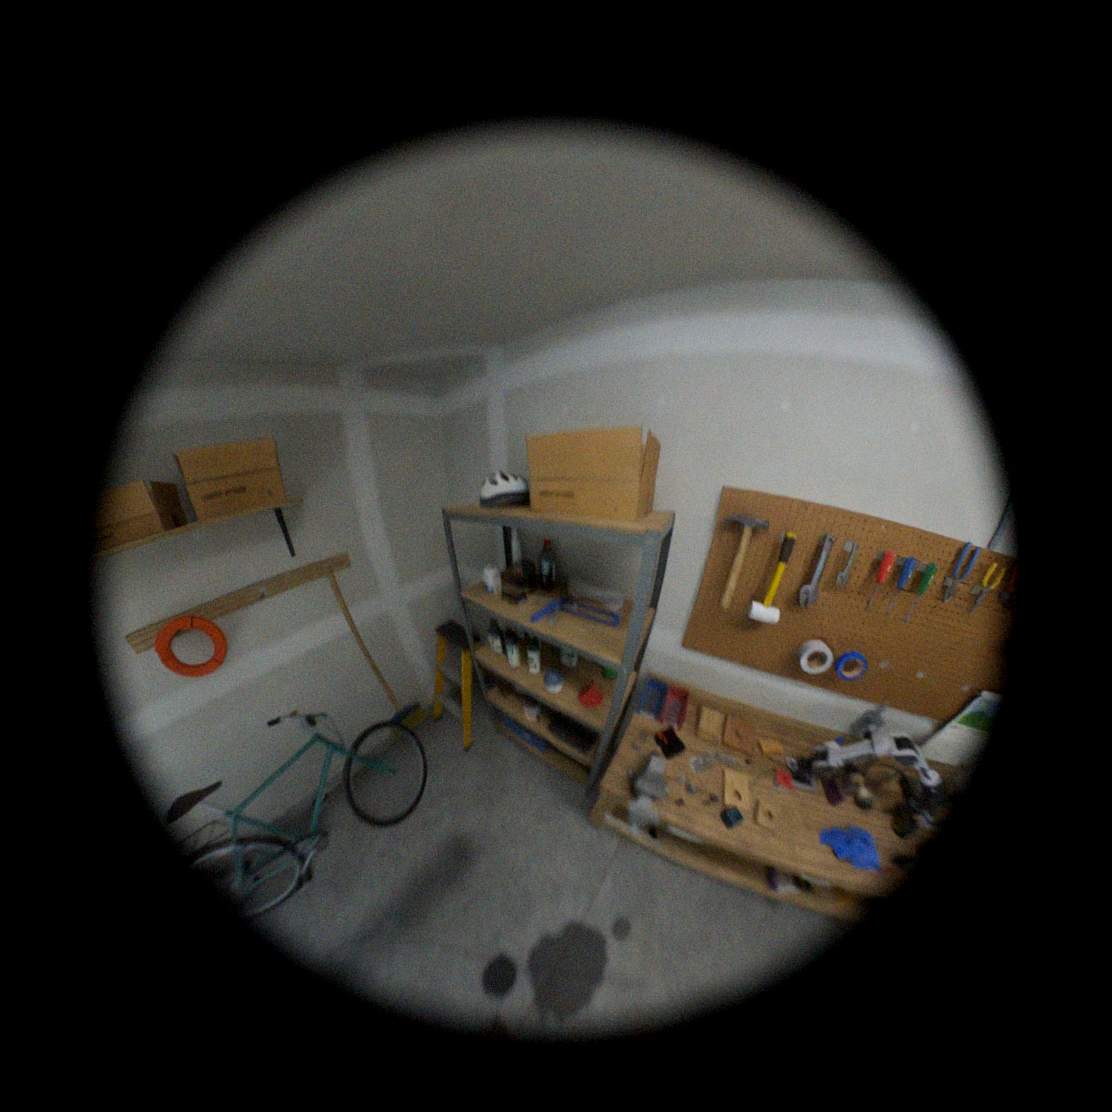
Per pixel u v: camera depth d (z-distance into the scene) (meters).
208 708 0.478
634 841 0.935
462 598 1.085
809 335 0.309
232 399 0.409
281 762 0.758
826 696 0.593
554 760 1.378
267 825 0.456
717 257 0.282
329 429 0.790
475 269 0.389
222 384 0.357
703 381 0.543
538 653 1.104
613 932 0.522
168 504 0.286
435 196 0.163
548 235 0.295
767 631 0.679
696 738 0.796
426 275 0.375
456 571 1.063
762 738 0.724
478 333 0.728
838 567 0.476
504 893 0.701
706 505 0.698
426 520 1.425
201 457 0.316
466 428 1.185
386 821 0.830
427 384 1.117
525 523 0.682
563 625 0.851
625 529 0.517
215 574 0.516
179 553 0.383
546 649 1.311
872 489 0.362
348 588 1.084
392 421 1.040
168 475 0.299
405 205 0.165
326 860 0.631
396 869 0.715
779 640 0.658
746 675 0.795
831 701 0.582
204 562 0.472
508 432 1.041
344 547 1.023
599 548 1.009
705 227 0.212
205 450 0.320
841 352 0.279
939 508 0.239
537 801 1.197
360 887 0.575
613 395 0.720
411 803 1.041
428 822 1.001
